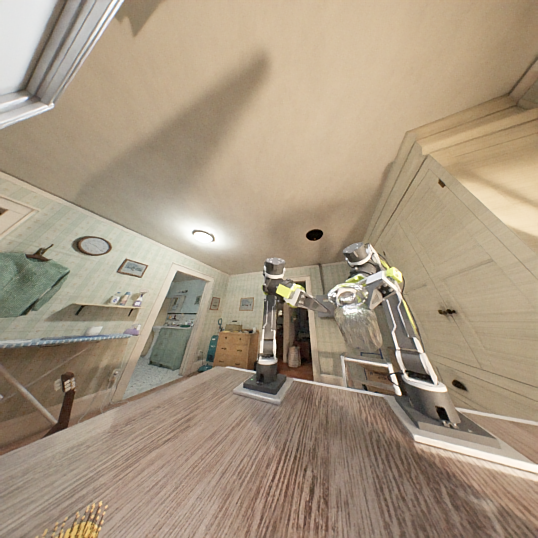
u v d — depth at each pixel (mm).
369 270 345
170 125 945
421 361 369
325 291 2900
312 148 1054
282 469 233
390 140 997
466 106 833
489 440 276
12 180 1312
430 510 186
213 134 986
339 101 825
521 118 710
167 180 1327
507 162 657
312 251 2644
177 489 203
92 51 686
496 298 627
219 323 3236
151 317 2176
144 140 1029
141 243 2206
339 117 890
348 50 668
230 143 1035
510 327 594
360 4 571
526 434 319
